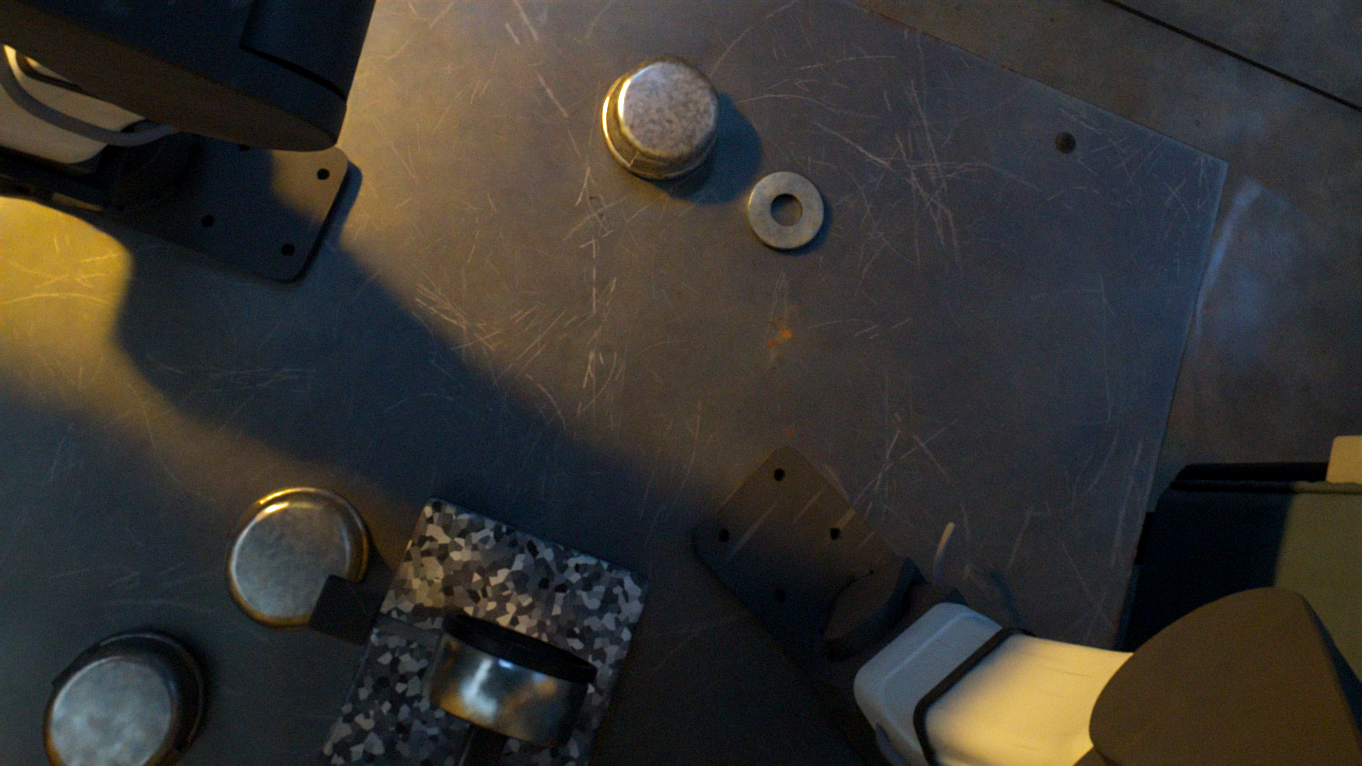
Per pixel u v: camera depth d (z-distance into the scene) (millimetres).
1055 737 393
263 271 660
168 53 308
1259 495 900
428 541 615
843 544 684
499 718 486
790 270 728
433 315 682
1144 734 319
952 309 742
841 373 719
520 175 711
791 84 759
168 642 611
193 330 655
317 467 650
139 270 658
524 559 622
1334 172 1855
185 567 626
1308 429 1739
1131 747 317
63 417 633
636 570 668
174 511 632
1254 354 1753
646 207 721
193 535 630
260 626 626
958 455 720
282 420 653
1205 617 356
